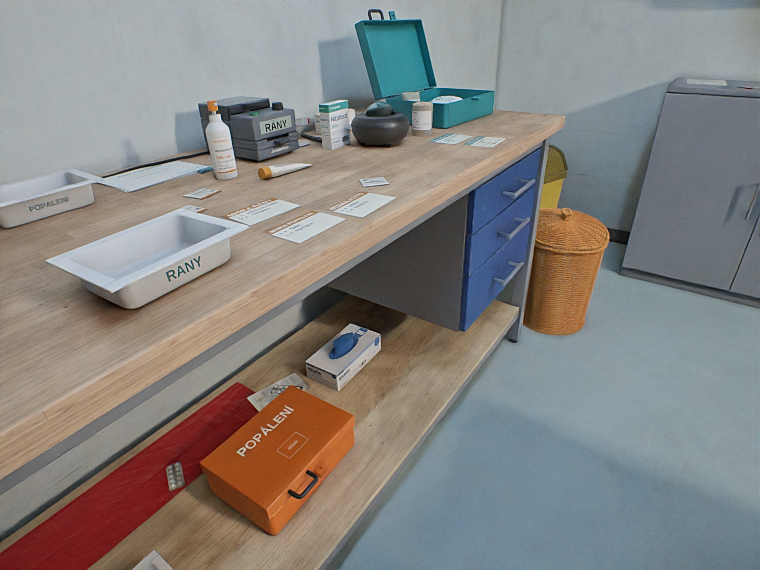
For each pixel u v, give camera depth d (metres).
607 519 1.166
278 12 1.275
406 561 1.094
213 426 1.259
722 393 1.540
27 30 0.826
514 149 1.112
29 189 0.807
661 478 1.264
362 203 0.758
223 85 1.197
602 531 1.139
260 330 1.564
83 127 0.950
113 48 0.956
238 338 0.575
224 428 1.252
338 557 1.108
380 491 1.092
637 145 2.341
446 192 0.865
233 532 0.988
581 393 1.570
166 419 1.334
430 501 1.233
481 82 2.463
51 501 1.105
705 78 2.058
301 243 0.629
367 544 1.134
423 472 1.315
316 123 1.256
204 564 0.928
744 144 1.747
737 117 1.724
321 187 0.846
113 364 0.410
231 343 0.567
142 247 0.584
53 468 1.088
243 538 0.976
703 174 1.870
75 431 0.390
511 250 1.454
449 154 1.028
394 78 1.439
